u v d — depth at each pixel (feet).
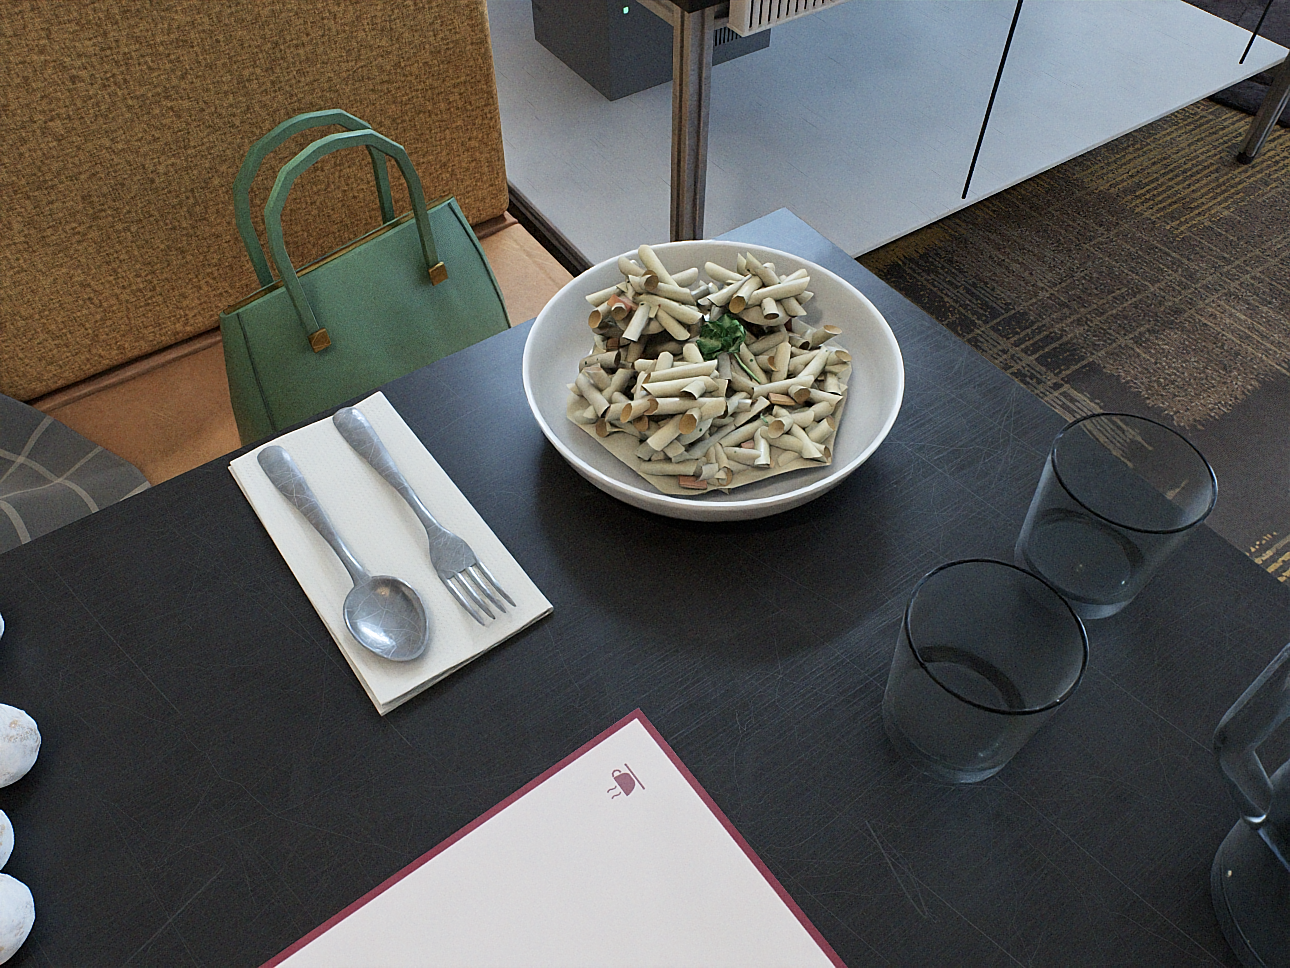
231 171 3.261
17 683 1.663
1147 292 6.006
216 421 3.406
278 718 1.619
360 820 1.510
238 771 1.562
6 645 1.711
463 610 1.733
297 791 1.540
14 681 1.666
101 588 1.785
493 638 1.694
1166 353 5.661
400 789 1.541
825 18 6.713
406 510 1.879
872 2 6.859
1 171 2.860
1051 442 1.995
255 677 1.668
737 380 1.904
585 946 1.389
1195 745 1.579
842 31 6.593
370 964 1.376
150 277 3.349
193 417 3.419
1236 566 1.799
